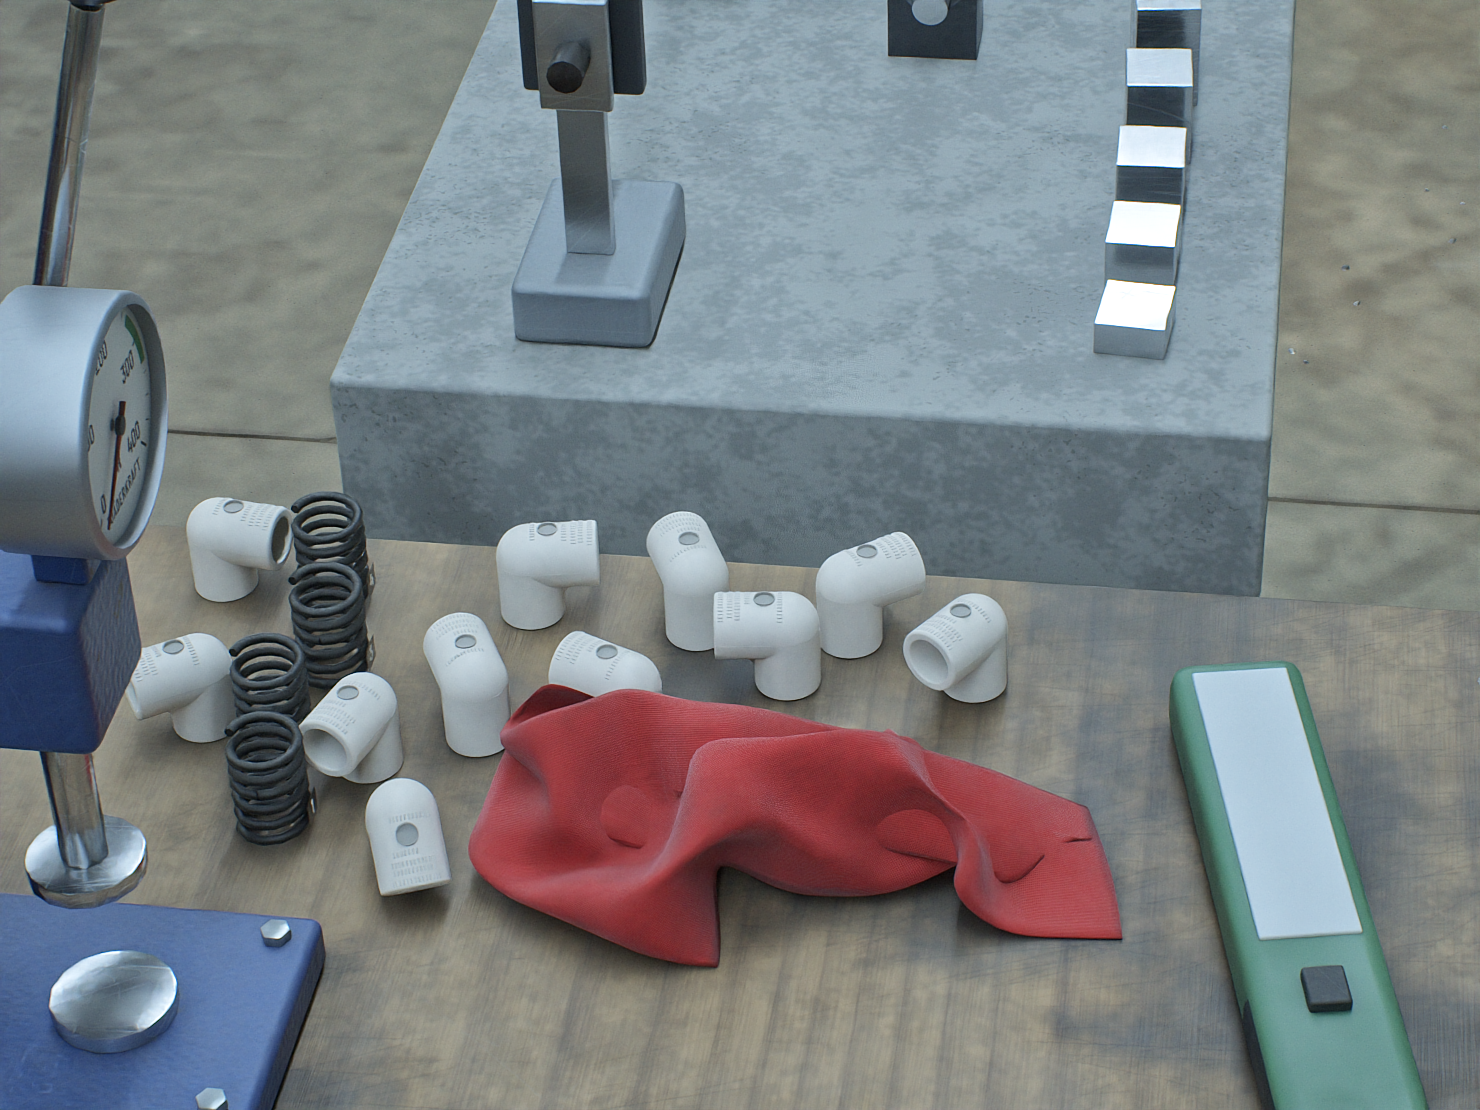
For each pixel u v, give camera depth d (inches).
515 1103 50.52
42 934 52.45
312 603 59.79
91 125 145.62
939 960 52.65
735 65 76.73
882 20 78.19
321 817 55.73
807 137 74.11
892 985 52.24
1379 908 53.25
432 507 68.74
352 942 53.37
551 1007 52.09
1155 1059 50.83
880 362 67.13
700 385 66.68
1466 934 52.73
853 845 53.16
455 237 71.30
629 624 59.51
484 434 67.47
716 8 78.89
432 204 72.38
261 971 51.66
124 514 45.30
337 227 138.39
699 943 52.69
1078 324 67.98
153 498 45.82
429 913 53.84
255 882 54.53
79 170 44.40
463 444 67.69
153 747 57.27
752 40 77.63
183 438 126.89
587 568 58.70
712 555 58.26
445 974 52.74
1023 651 58.58
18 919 52.73
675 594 58.23
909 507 66.99
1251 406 65.54
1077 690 57.70
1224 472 65.40
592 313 67.30
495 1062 51.21
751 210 71.79
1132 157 70.25
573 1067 51.07
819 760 52.85
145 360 45.75
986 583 60.12
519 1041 51.54
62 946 52.22
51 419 42.90
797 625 56.91
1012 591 59.91
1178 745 55.67
